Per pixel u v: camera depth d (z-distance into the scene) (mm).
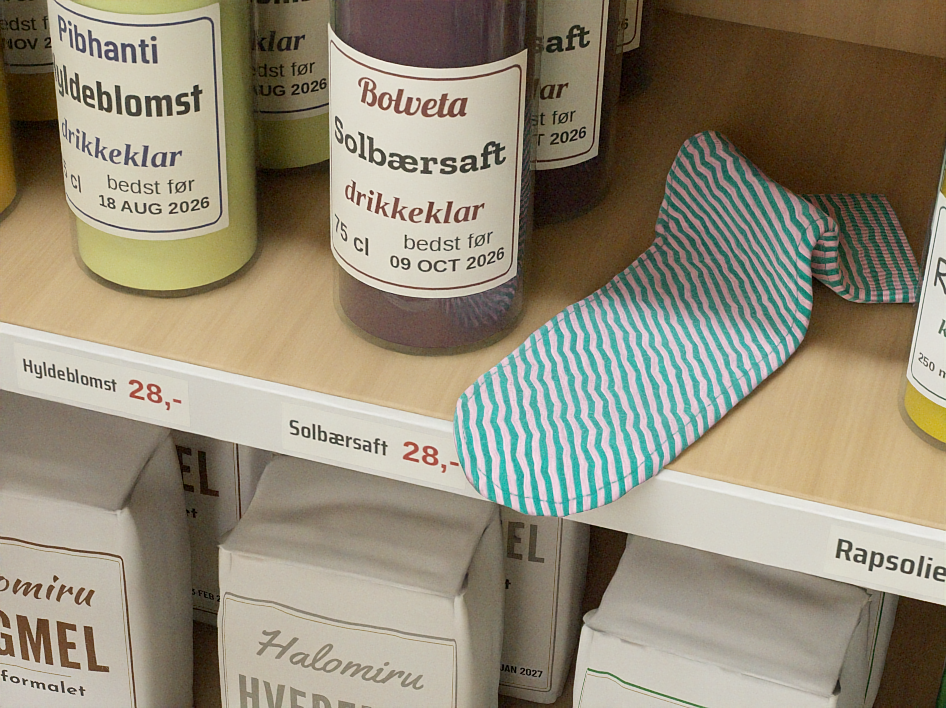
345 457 805
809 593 918
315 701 962
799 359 823
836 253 842
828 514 751
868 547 752
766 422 791
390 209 778
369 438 796
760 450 777
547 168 873
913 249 889
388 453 797
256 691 971
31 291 845
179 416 820
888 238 884
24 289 846
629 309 836
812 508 753
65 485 957
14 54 920
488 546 957
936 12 1016
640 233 892
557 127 863
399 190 771
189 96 790
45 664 1006
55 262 862
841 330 840
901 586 758
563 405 786
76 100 799
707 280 854
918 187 929
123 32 771
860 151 952
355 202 786
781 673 878
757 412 795
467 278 794
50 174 916
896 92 997
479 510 954
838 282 847
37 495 953
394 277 794
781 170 937
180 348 817
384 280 797
